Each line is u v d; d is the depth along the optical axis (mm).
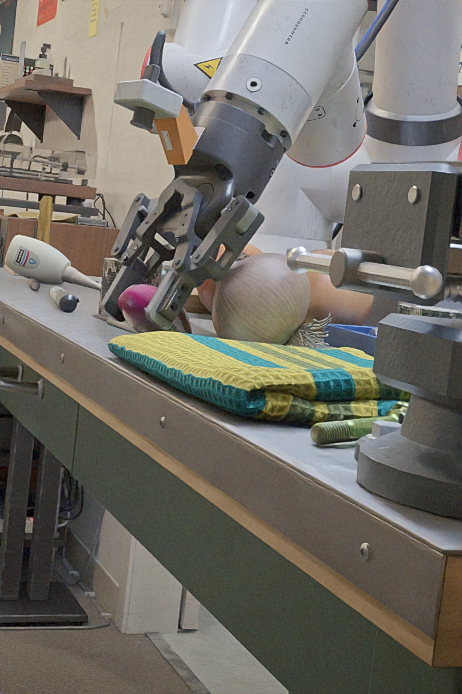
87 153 3499
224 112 915
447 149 1355
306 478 497
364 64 3931
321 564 483
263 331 879
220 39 1071
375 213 464
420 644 410
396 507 451
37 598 2901
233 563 751
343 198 1396
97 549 3111
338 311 1083
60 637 2762
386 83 1338
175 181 951
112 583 2939
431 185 427
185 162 907
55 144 3894
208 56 1061
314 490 490
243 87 917
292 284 881
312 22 936
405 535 421
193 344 743
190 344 740
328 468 511
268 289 873
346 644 606
